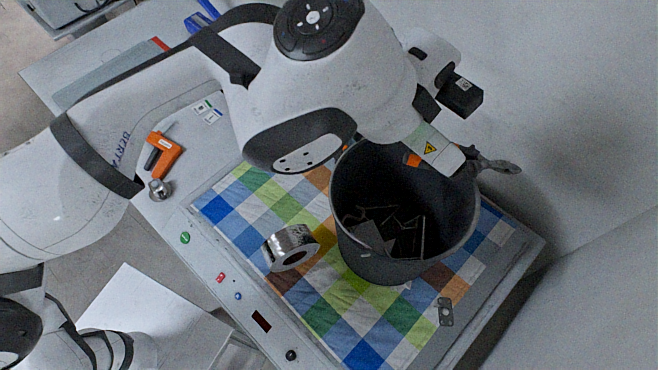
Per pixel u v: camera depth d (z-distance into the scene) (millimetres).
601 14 593
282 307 905
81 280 1921
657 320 468
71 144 329
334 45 265
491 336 1054
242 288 958
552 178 881
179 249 1043
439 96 431
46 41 2735
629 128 679
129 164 383
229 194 1033
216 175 1077
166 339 991
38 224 320
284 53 278
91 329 793
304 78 283
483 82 842
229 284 974
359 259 771
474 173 570
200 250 1015
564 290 827
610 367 480
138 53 1472
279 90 301
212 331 999
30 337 405
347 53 269
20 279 366
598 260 786
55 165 322
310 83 287
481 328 878
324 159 364
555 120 775
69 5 1496
